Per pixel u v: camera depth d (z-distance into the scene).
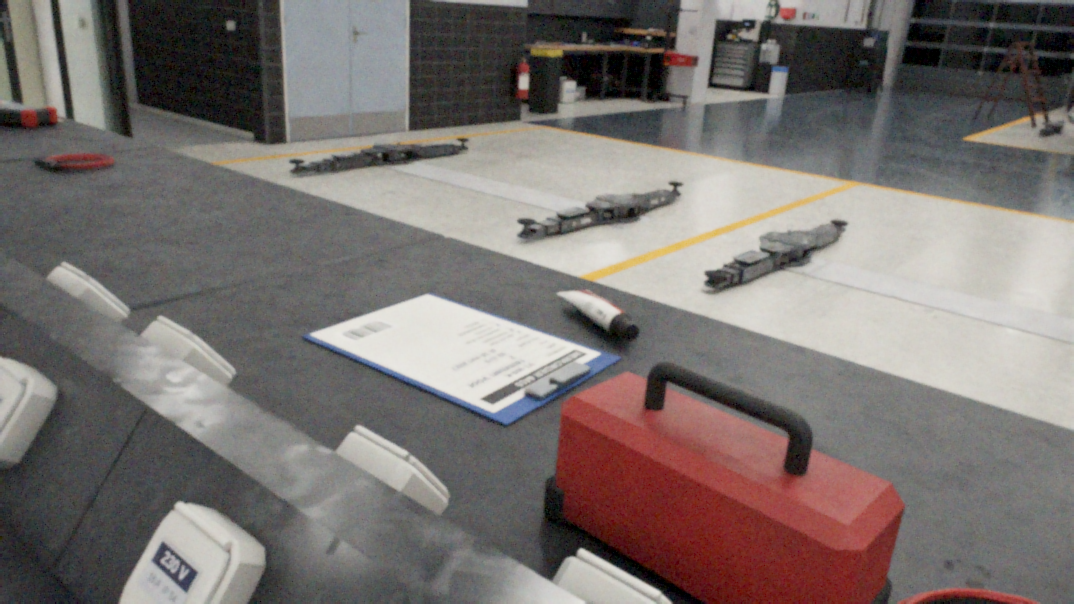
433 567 0.449
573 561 0.479
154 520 0.547
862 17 18.908
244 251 1.302
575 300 1.121
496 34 9.632
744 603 0.548
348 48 8.081
